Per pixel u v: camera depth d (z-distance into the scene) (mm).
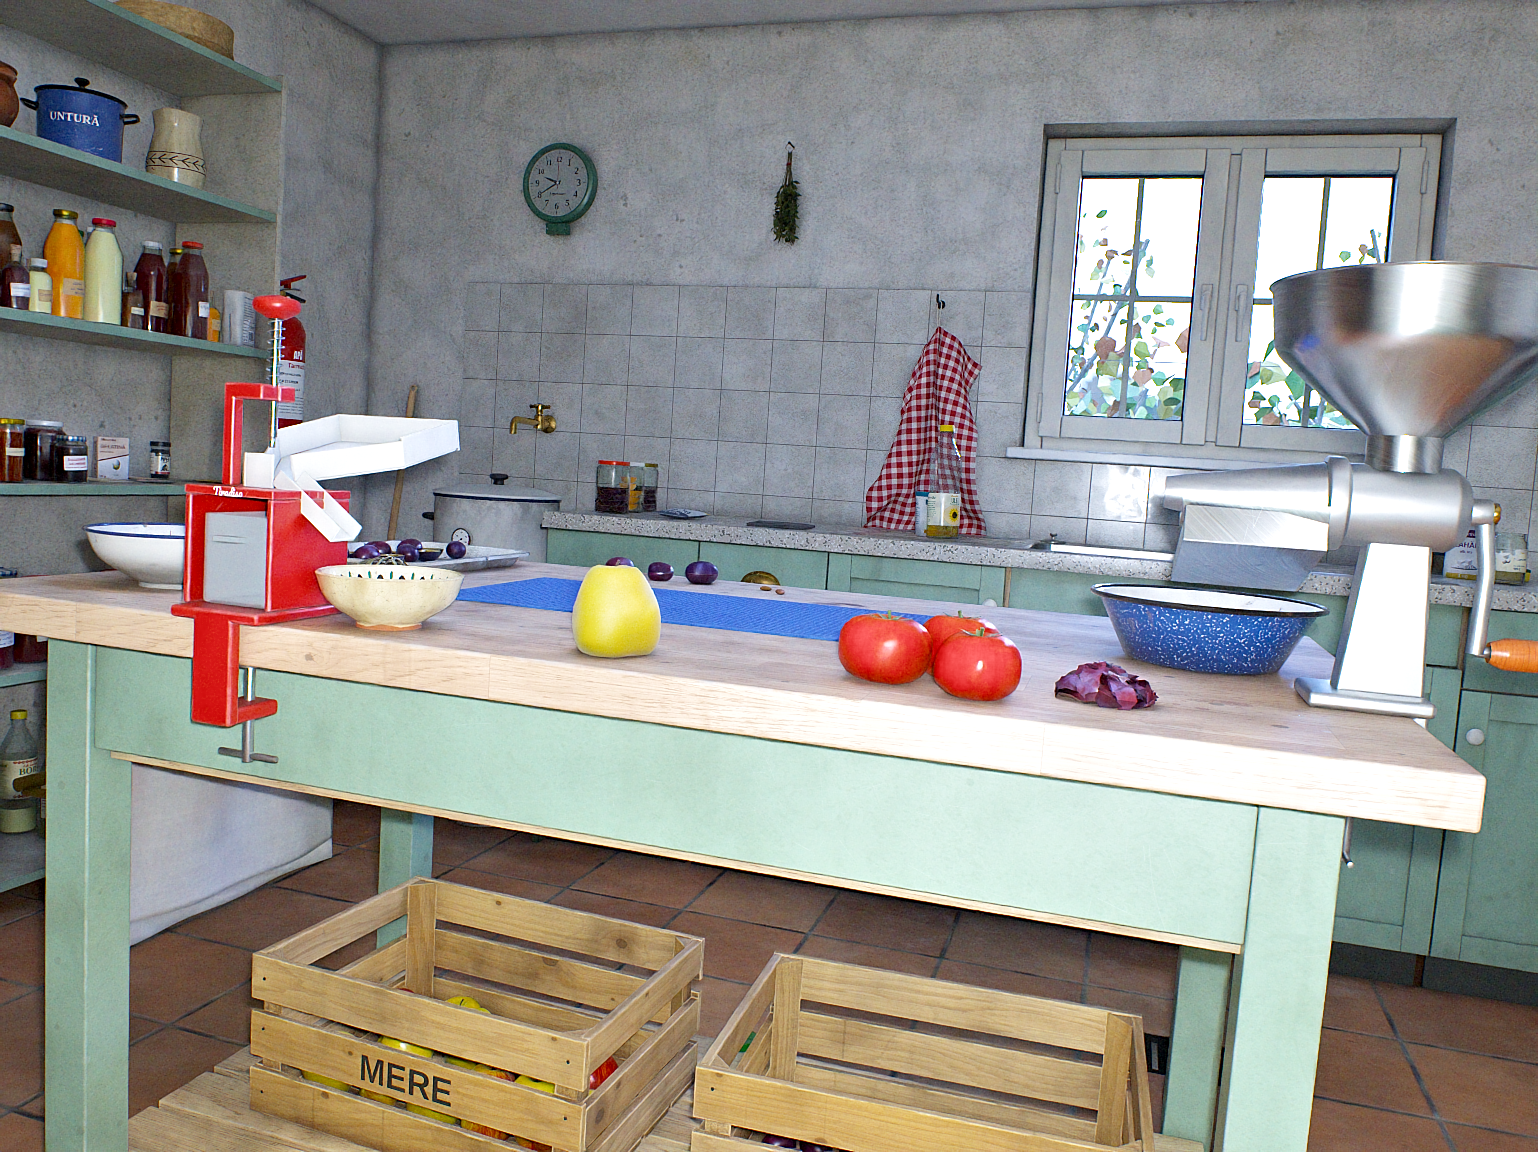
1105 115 3042
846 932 2591
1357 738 858
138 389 2896
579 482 3546
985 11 3105
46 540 2679
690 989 1528
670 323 3429
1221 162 3056
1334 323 921
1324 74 2879
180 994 2085
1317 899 858
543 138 3533
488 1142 1280
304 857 1754
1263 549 988
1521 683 2334
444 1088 1297
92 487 2415
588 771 1043
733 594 1569
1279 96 2916
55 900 1235
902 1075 1980
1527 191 2761
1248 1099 881
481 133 3593
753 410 3367
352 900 2580
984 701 911
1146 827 900
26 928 2309
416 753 1096
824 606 1474
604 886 2774
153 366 2929
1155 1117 1892
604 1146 1295
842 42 3241
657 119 3419
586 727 1041
